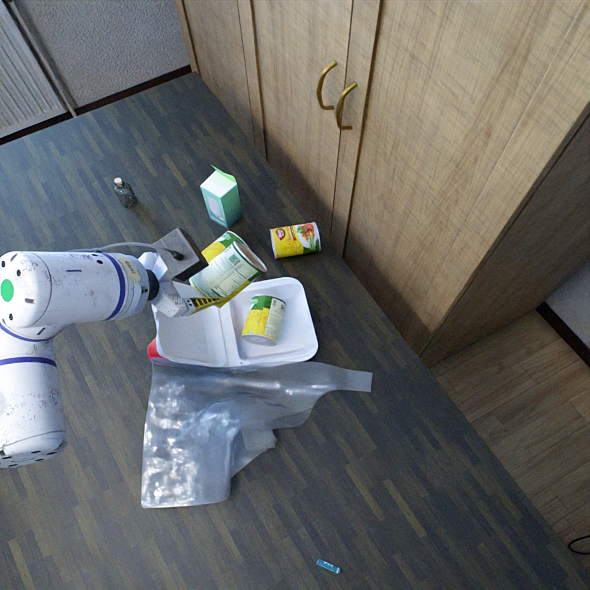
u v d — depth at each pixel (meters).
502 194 0.846
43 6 1.975
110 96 2.441
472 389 1.910
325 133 1.296
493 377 1.928
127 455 1.140
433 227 1.103
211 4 1.513
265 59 1.391
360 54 0.983
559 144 0.695
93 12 2.086
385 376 1.204
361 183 1.289
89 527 1.082
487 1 0.682
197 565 1.051
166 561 1.054
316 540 1.066
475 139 0.844
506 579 1.033
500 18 0.679
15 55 1.973
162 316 1.132
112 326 1.264
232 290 0.928
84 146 1.492
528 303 1.806
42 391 0.710
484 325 1.726
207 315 1.229
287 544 1.064
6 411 0.678
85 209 1.404
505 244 0.983
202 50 1.810
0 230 1.380
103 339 1.251
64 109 2.267
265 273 1.318
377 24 0.895
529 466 1.798
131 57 2.334
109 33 2.191
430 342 1.484
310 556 1.054
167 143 1.492
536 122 0.708
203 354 1.178
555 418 1.863
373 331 1.250
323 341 1.241
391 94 0.979
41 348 0.741
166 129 1.513
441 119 0.891
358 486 1.108
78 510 1.096
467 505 1.089
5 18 1.848
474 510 1.085
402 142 1.033
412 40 0.848
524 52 0.675
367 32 0.928
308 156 1.491
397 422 1.161
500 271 1.158
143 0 2.145
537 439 1.835
